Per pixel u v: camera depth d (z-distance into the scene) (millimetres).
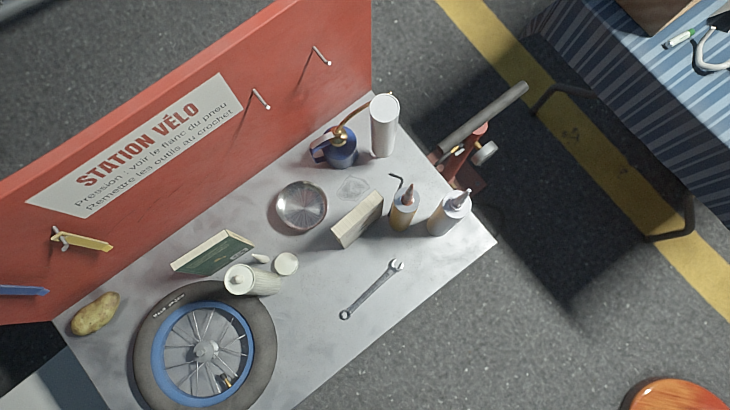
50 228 689
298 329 956
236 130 797
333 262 980
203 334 956
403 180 1006
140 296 970
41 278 794
